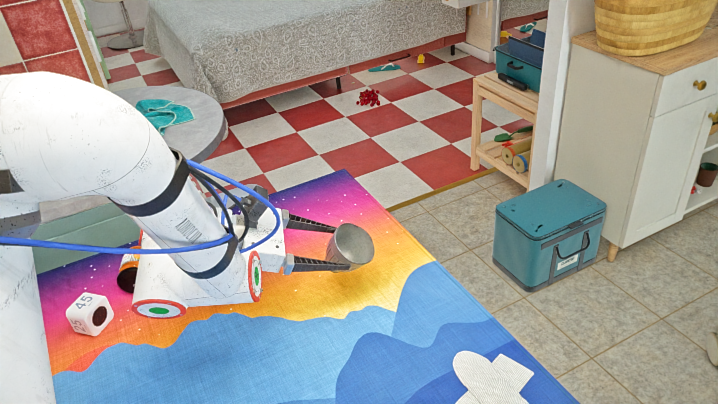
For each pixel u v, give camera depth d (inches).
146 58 188.27
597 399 68.62
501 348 36.79
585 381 70.85
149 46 177.66
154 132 20.82
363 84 153.82
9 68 64.89
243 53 131.49
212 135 58.84
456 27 155.69
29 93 18.01
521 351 36.44
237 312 41.72
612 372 71.57
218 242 26.98
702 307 78.90
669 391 68.61
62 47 66.35
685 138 77.00
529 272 81.85
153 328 41.16
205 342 39.58
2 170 17.94
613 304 80.85
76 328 40.79
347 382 35.71
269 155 126.07
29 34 64.16
